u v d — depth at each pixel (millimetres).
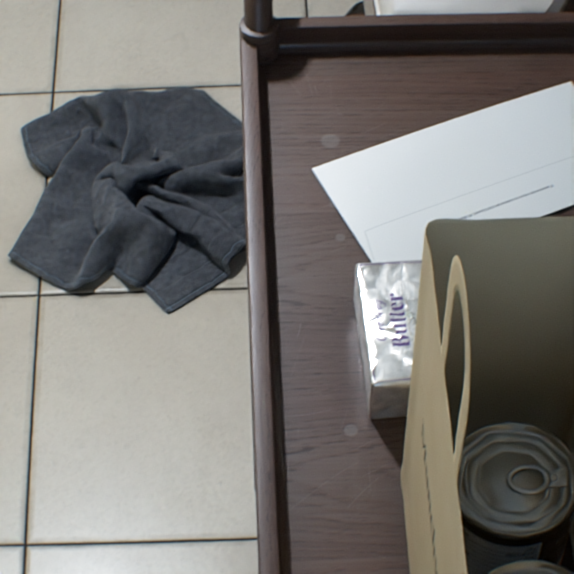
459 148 1237
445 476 824
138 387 2001
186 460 1937
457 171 1222
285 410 1097
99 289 2093
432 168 1224
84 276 2072
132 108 2206
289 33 1297
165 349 2036
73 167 2188
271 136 1250
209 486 1916
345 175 1221
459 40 1309
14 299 2084
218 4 2420
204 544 1868
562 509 925
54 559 1855
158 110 2273
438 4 1640
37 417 1974
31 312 2071
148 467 1931
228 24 2393
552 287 927
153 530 1879
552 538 926
